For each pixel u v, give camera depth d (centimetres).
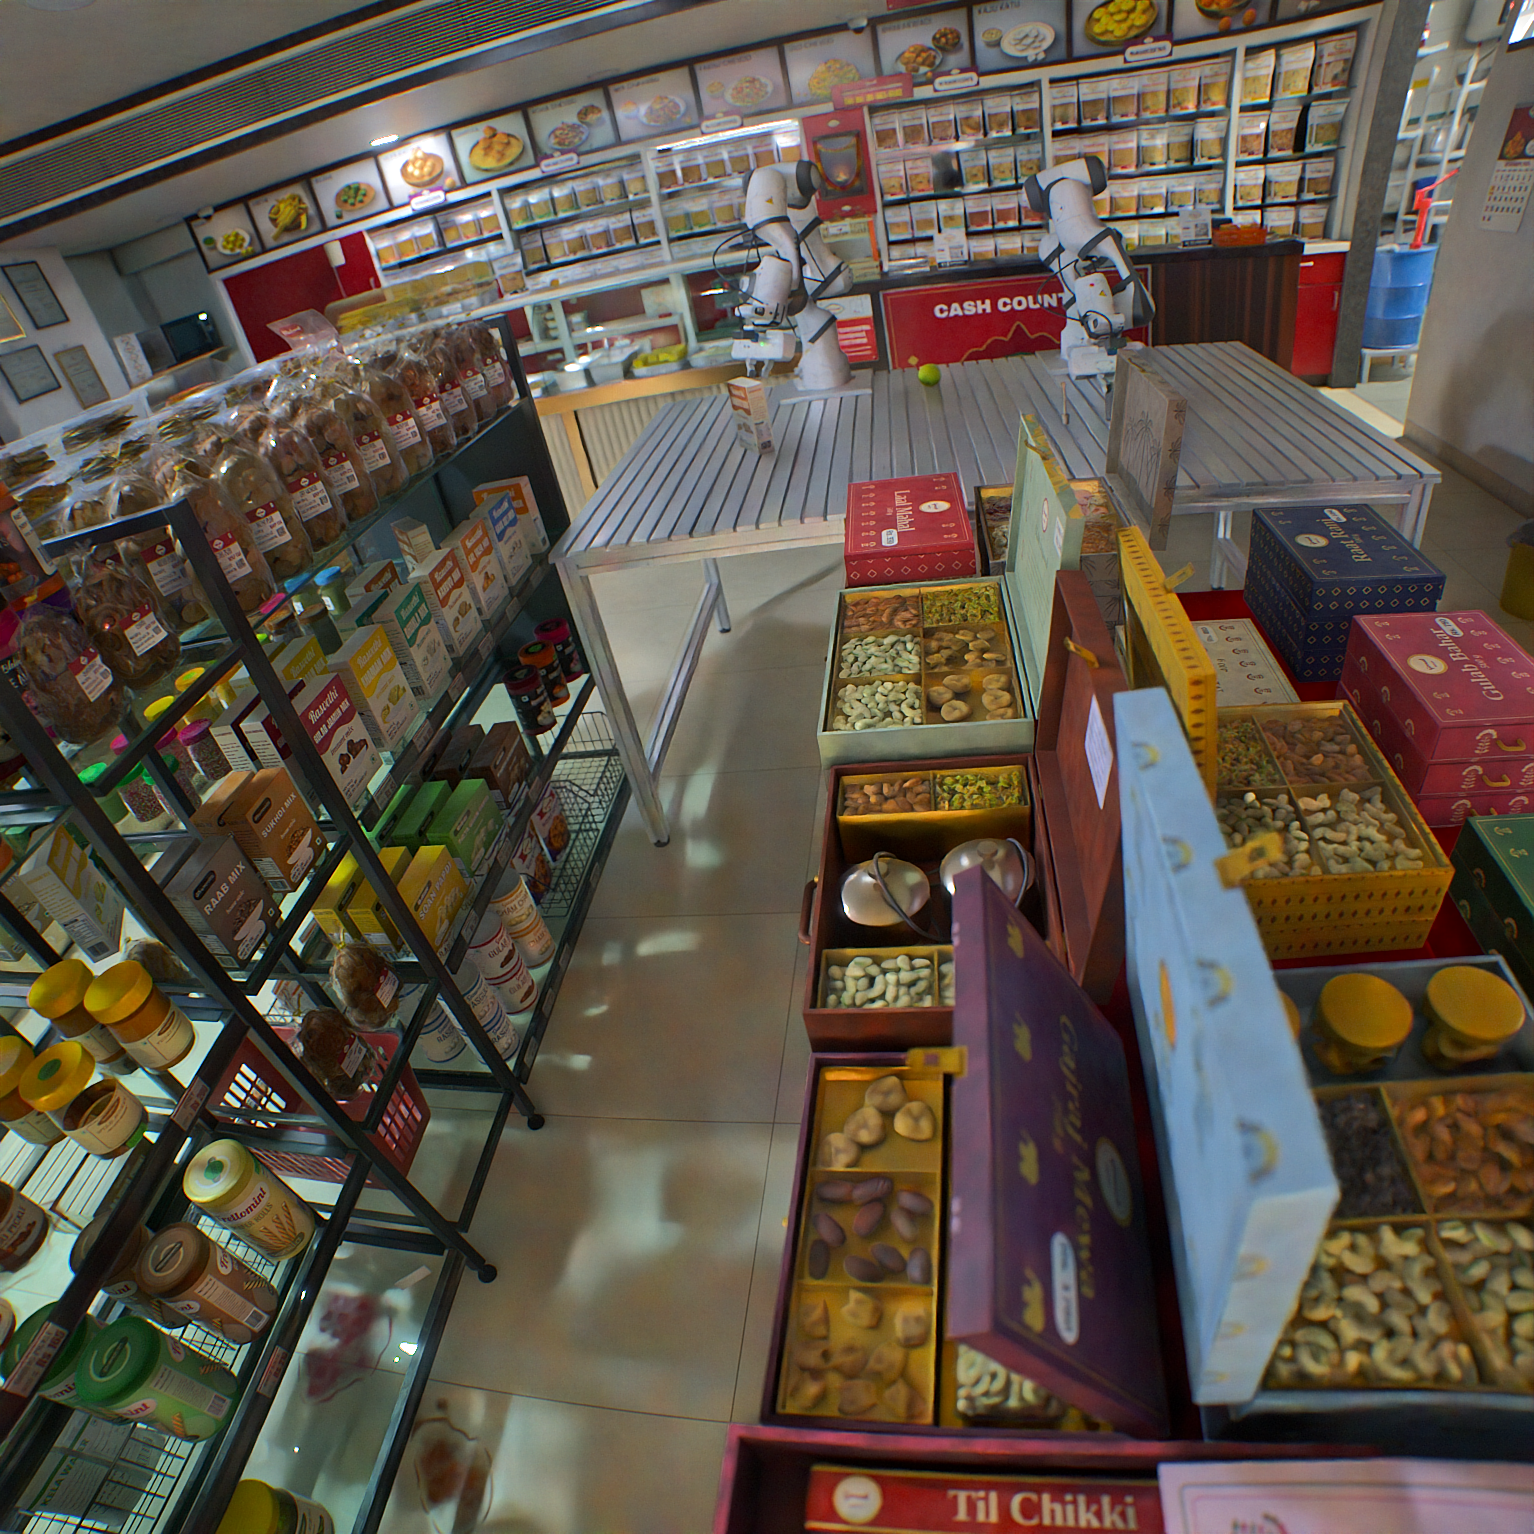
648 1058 197.6
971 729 106.3
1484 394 332.0
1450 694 105.2
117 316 539.9
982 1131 49.2
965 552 136.2
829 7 355.5
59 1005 94.9
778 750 279.8
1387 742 115.8
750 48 416.5
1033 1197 49.8
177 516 101.0
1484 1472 39.1
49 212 368.0
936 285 332.8
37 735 81.2
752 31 380.9
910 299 338.4
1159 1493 48.1
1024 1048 57.8
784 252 222.3
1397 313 448.6
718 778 274.3
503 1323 153.5
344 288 524.9
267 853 119.1
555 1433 136.1
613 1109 188.4
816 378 265.5
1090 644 78.4
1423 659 112.1
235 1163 107.6
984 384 248.6
